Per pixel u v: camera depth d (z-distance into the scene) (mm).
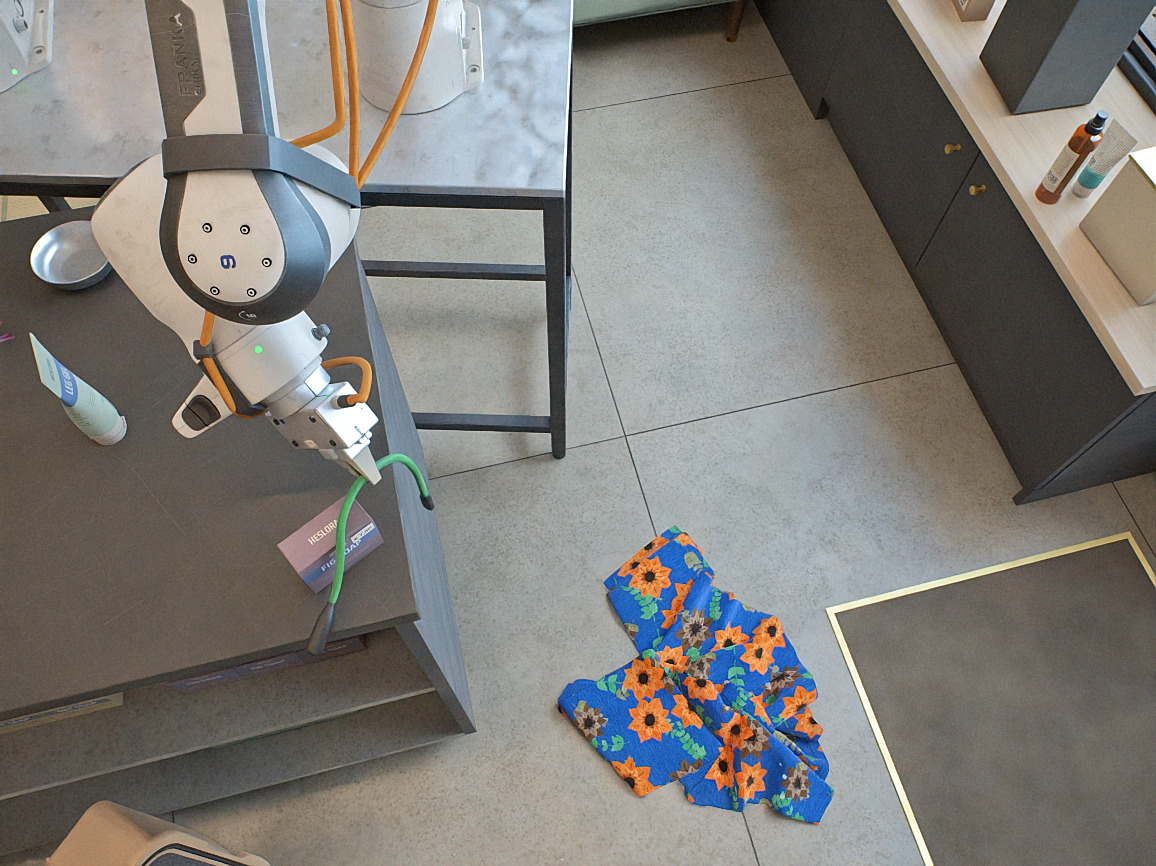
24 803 1343
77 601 777
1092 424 1441
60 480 831
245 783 1359
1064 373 1480
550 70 1159
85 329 910
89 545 801
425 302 1905
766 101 2201
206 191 518
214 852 1115
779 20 2246
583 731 1477
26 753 1056
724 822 1433
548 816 1434
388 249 1971
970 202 1631
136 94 1130
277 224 528
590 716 1485
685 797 1450
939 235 1752
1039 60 1445
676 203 2043
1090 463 1568
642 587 1602
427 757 1474
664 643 1541
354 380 885
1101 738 1496
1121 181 1317
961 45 1626
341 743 1388
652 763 1459
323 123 1110
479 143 1097
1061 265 1401
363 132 1104
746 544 1656
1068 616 1594
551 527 1667
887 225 2000
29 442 849
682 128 2154
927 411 1793
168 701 1086
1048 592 1615
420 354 1843
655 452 1743
